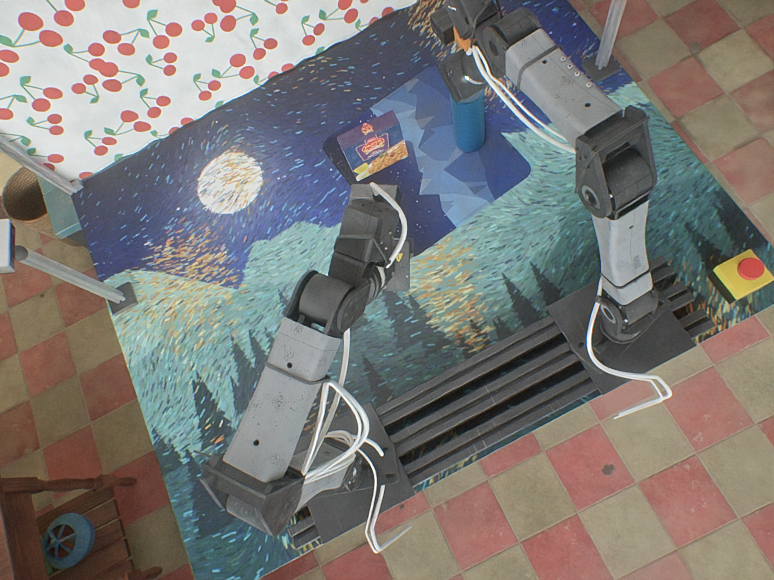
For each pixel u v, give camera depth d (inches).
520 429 39.95
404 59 52.22
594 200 29.04
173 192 52.10
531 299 43.66
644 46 82.88
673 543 63.93
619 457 67.32
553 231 44.98
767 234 72.12
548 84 28.06
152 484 75.77
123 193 52.99
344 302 23.42
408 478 40.00
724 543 63.10
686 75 80.43
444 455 40.06
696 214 43.49
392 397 43.20
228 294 48.10
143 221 51.70
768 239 71.92
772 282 41.13
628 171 27.48
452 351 43.48
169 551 72.81
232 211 50.47
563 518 66.39
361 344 44.85
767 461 64.74
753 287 39.20
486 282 44.65
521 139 47.83
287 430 23.29
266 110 53.10
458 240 46.09
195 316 48.00
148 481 75.98
